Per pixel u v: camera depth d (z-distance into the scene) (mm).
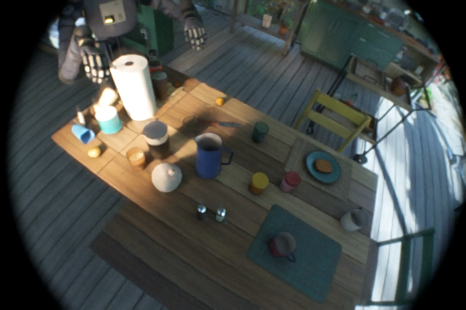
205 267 958
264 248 774
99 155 877
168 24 2386
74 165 1580
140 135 980
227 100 1205
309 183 972
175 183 785
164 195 830
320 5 2512
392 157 2248
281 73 2782
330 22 2607
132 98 899
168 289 879
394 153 2293
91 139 911
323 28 2712
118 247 937
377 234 1689
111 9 928
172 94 1159
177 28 3064
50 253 1196
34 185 1418
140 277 885
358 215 871
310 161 1036
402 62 2627
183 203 824
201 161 803
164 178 761
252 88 2490
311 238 824
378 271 1497
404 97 1533
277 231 819
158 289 871
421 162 2303
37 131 1683
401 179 2084
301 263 763
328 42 2813
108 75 647
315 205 916
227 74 2579
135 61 844
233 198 871
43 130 1701
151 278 891
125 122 999
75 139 899
